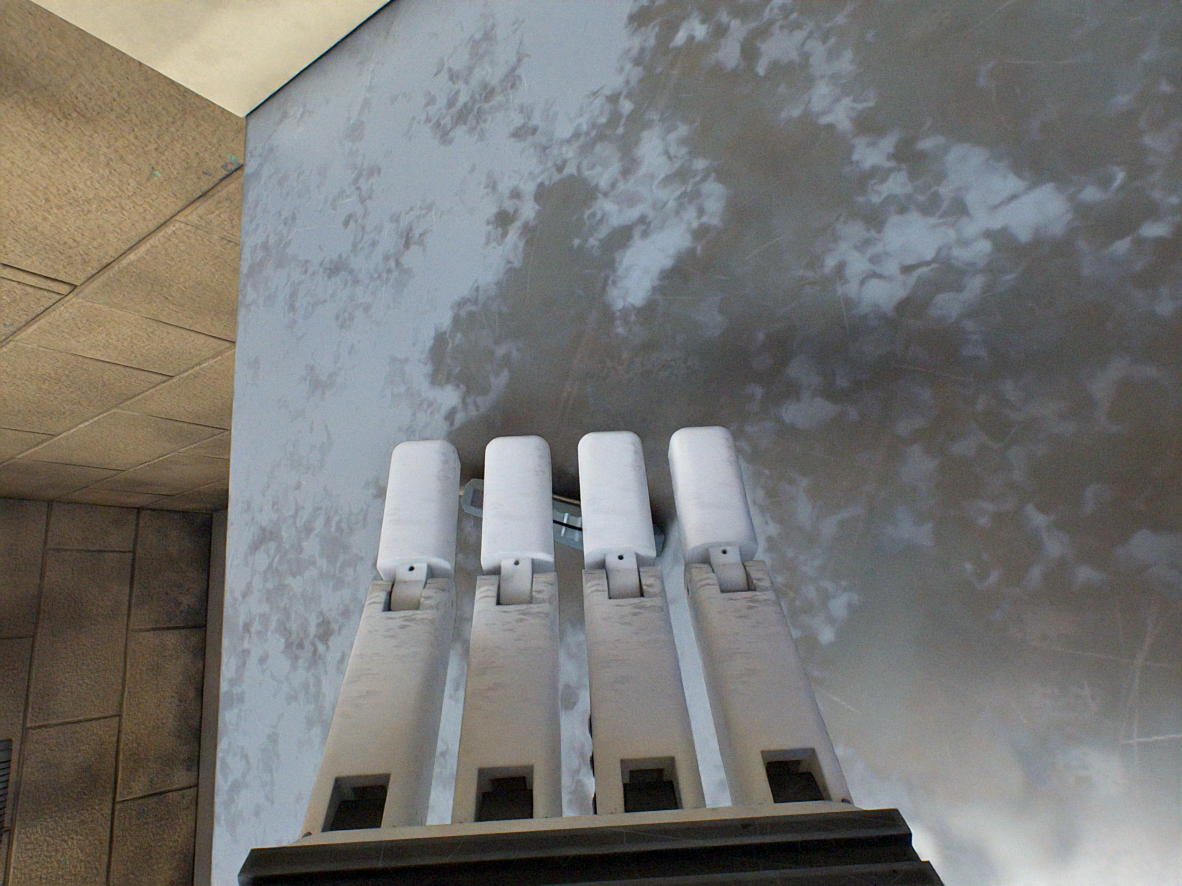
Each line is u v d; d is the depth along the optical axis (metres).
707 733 0.249
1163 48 0.208
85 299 0.806
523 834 0.077
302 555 0.397
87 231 0.680
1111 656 0.190
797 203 0.265
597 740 0.103
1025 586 0.204
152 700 1.825
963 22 0.242
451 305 0.363
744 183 0.279
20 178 0.599
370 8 0.444
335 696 0.362
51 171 0.595
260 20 0.445
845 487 0.237
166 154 0.587
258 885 0.074
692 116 0.299
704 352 0.276
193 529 2.008
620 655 0.114
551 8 0.360
